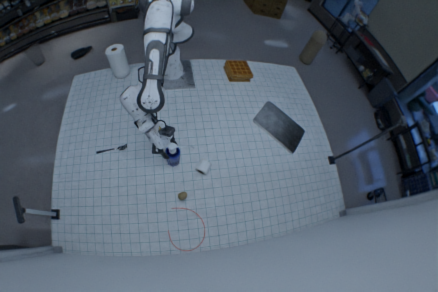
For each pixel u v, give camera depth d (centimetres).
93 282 39.7
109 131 100.5
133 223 85.5
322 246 44.9
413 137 151.1
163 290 36.1
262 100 110.8
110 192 89.8
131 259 72.7
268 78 118.1
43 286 30.2
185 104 107.2
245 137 101.5
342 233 50.3
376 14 139.8
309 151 100.6
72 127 101.2
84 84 112.3
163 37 49.6
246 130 103.0
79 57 222.5
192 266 56.3
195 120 103.9
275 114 105.6
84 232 82.7
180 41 84.4
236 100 109.6
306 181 94.3
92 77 114.4
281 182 93.8
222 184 92.8
